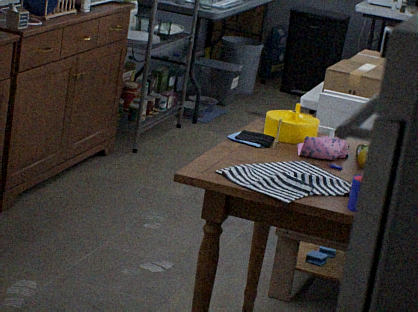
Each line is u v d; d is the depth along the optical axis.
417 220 1.695
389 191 1.676
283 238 4.917
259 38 8.992
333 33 8.668
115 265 5.081
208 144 7.171
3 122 5.312
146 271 5.067
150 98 6.961
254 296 4.764
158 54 8.374
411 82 1.623
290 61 8.822
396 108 1.637
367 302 1.722
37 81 5.570
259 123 4.675
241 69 8.186
